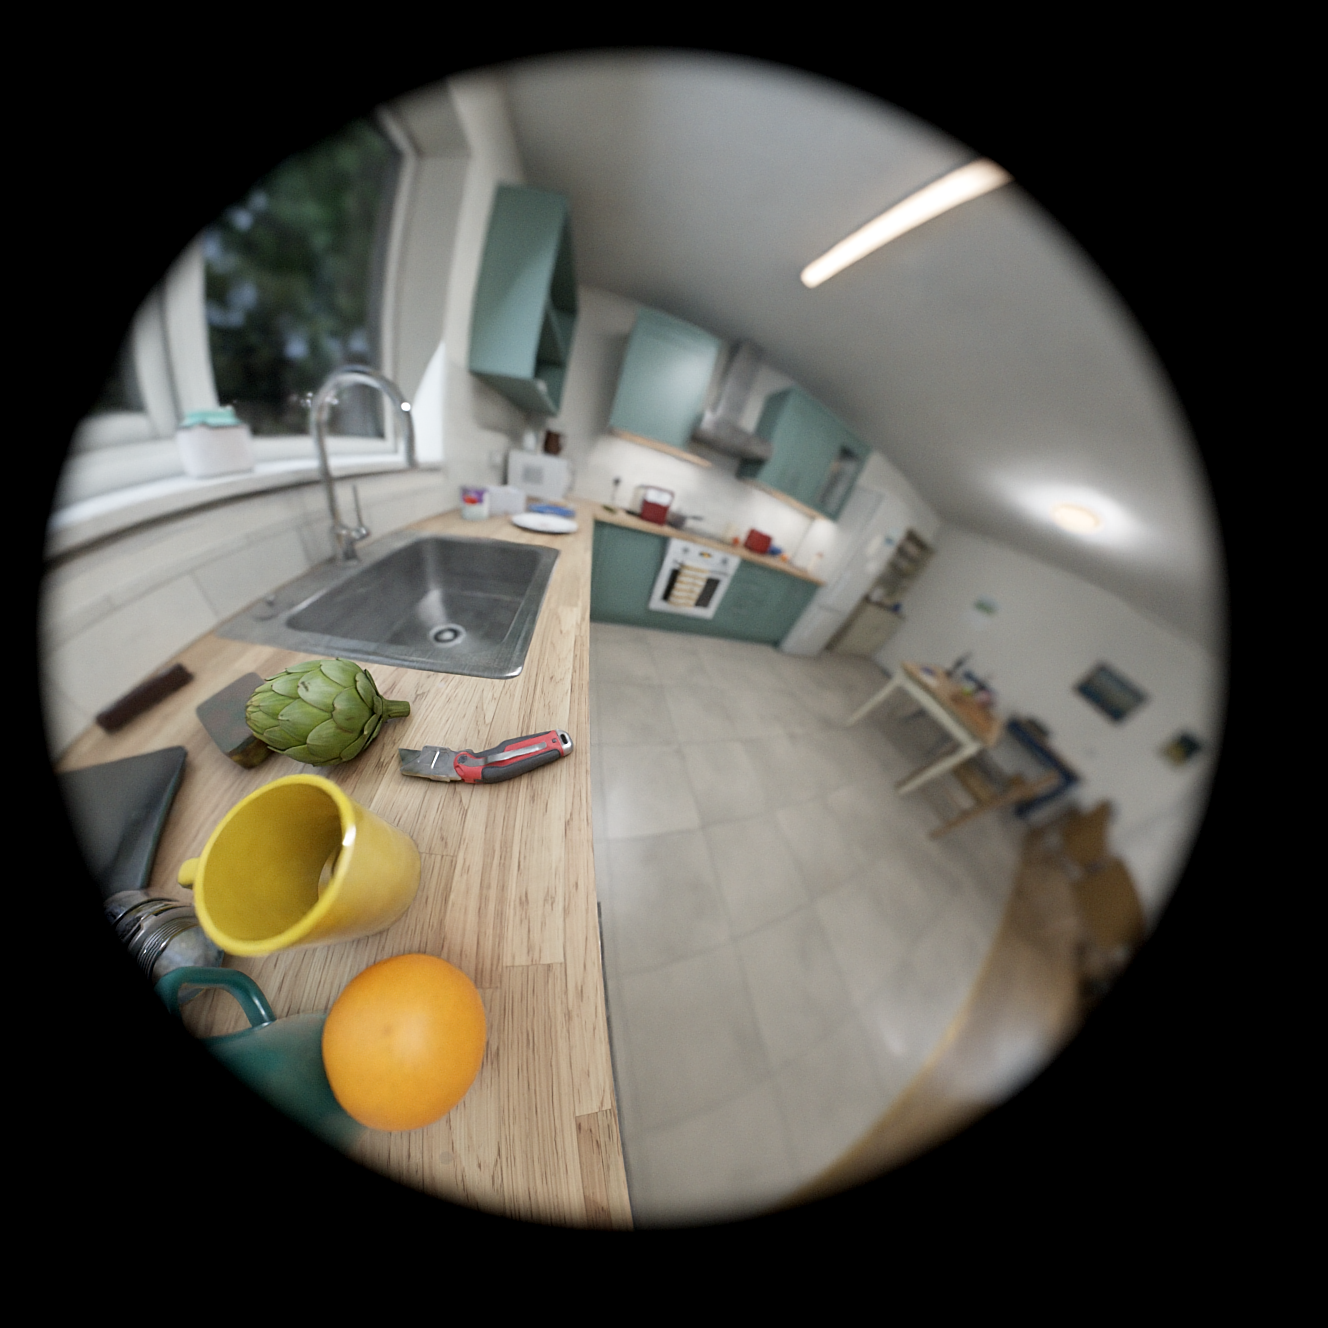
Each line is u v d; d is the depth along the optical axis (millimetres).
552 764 218
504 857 145
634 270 770
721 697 1704
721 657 2138
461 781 179
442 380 536
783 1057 290
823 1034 329
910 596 2847
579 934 118
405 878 98
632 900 677
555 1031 70
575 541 811
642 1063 291
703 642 2267
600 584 1778
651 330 995
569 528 863
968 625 2086
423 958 65
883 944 555
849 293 524
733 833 949
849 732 1723
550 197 291
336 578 324
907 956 496
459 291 404
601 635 1933
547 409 1168
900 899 709
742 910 690
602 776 1049
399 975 51
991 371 430
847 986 447
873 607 2587
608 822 891
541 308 539
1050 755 1016
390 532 536
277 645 190
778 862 860
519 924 114
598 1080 52
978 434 789
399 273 296
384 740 178
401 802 147
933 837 975
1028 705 1377
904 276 335
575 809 191
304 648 205
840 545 1893
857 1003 392
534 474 1292
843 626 2907
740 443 1370
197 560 127
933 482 1642
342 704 127
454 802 164
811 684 2183
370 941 74
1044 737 1126
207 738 93
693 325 1149
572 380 1323
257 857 52
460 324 486
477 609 636
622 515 1580
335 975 52
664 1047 330
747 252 524
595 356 1243
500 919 113
